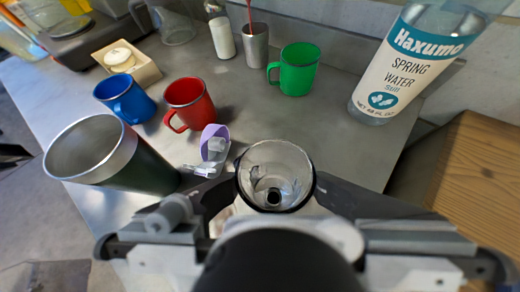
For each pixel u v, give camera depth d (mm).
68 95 464
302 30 402
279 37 455
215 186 124
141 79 430
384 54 233
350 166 290
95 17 540
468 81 301
